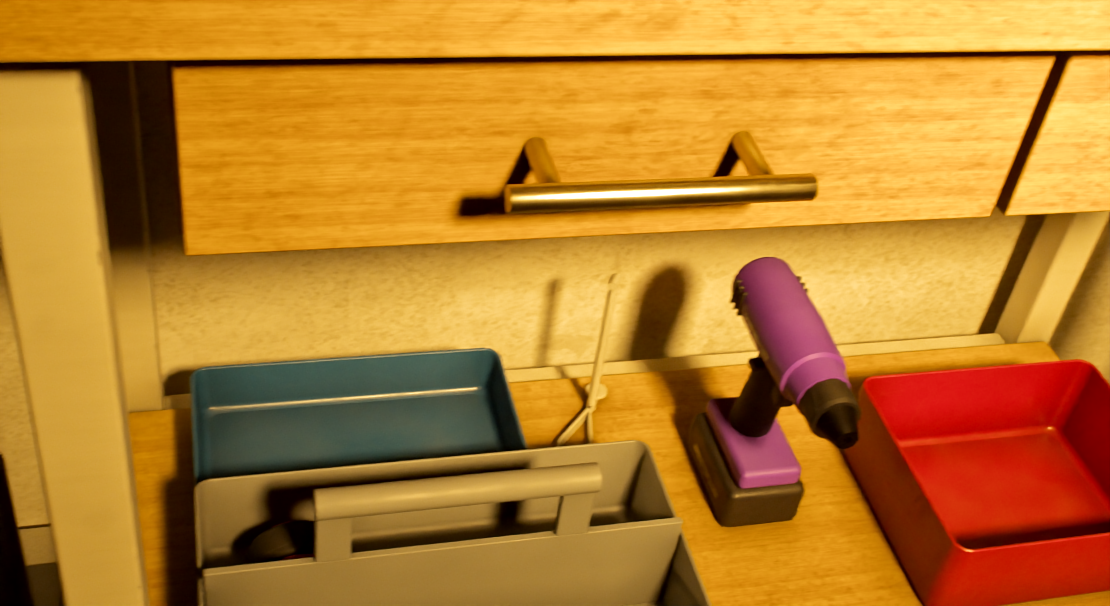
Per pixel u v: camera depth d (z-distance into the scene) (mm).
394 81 537
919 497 1091
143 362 1129
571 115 569
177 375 1240
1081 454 1256
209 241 566
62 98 516
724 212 627
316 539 920
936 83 607
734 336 1389
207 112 526
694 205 563
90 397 617
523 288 1274
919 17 553
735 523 1137
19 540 1127
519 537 978
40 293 572
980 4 556
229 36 483
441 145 563
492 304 1278
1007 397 1247
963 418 1250
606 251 1269
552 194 541
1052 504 1212
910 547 1114
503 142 570
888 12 547
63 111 519
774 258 1096
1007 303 1412
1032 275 1366
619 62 558
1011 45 575
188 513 1081
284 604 958
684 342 1377
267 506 1035
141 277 1072
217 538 1044
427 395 1214
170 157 1087
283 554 981
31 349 590
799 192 571
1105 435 1223
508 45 514
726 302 1354
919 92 608
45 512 1313
